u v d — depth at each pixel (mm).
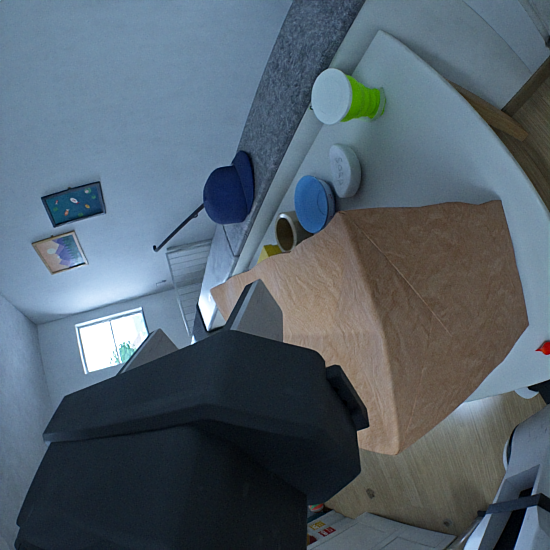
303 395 58
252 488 51
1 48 497
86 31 743
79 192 1636
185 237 2793
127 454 51
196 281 3827
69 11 589
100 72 997
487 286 227
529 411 839
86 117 1191
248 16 1057
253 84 1518
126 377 76
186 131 1661
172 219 2447
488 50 419
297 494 63
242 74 1419
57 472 55
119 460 50
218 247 1093
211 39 1122
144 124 1457
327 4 326
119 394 70
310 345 269
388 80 365
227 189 723
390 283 176
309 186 593
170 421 53
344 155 464
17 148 1046
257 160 667
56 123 1099
